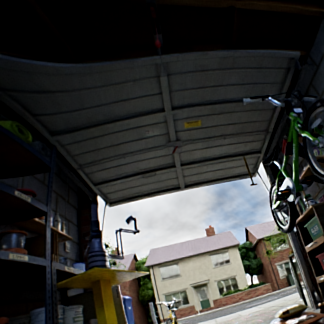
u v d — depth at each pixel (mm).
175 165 2704
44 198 1734
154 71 1455
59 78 1244
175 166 2692
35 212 1188
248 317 4168
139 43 1479
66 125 1560
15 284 1270
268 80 1892
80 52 1393
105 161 2163
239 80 1809
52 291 1084
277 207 1624
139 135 2030
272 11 1538
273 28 1687
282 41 1839
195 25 1490
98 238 1521
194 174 3025
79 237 2306
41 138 1854
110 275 1385
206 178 3228
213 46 1656
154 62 1353
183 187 3184
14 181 1441
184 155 2583
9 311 1221
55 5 1213
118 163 2279
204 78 1681
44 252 1197
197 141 2428
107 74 1328
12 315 1232
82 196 2480
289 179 1335
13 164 1198
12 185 1418
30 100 1311
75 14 1248
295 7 1437
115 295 1847
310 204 1870
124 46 1460
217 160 2832
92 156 2013
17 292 1286
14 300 1259
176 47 1582
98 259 1431
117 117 1717
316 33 1682
